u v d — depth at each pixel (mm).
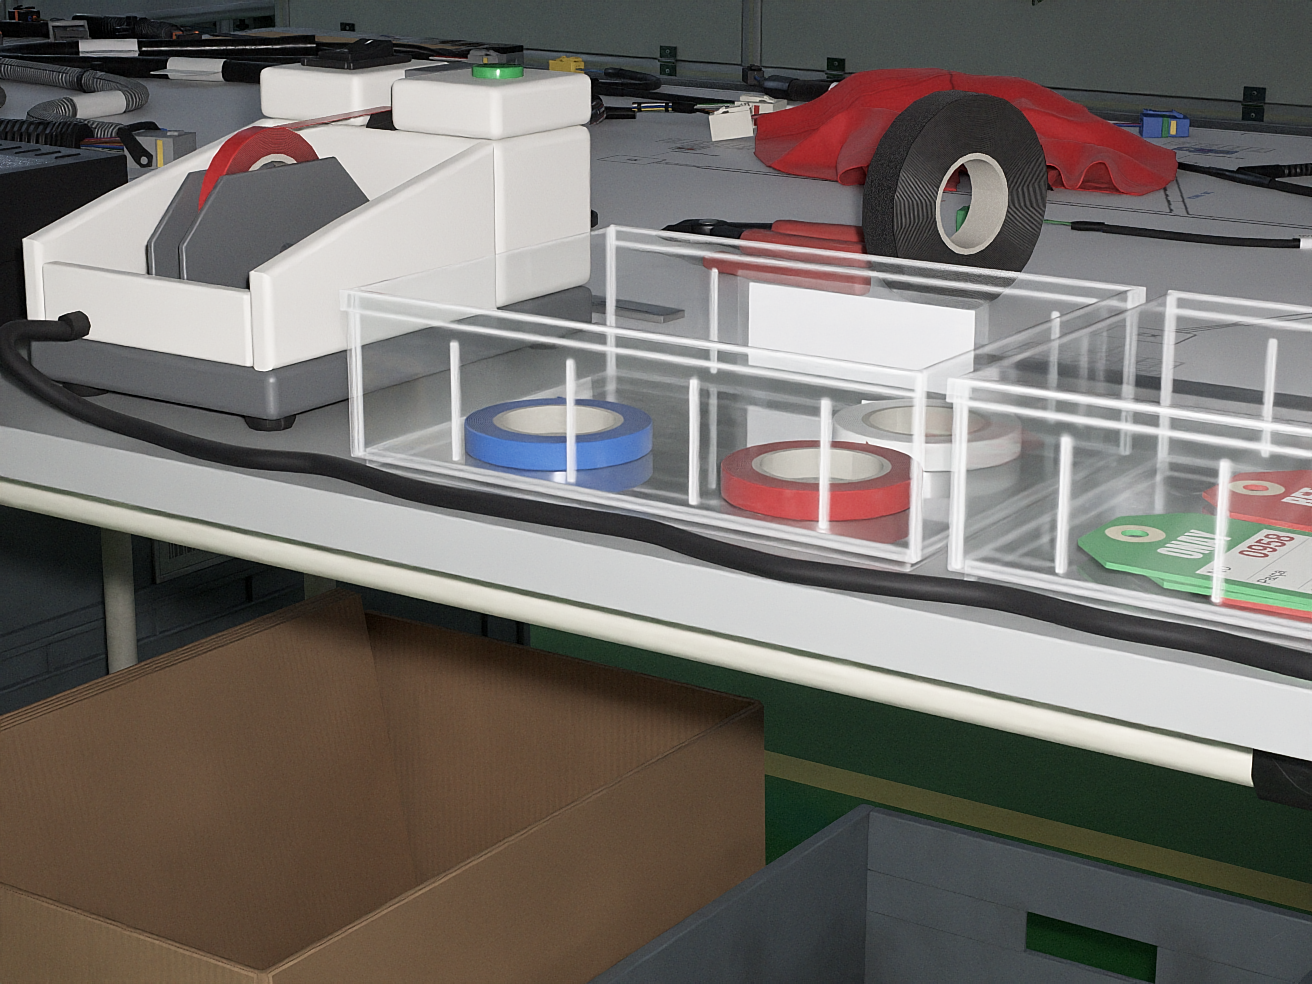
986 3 4604
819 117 1576
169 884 1942
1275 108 4345
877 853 1964
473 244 947
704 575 734
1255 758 687
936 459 808
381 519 800
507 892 1705
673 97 1777
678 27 4983
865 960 1993
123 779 1910
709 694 1983
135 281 893
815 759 3076
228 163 913
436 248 930
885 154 1054
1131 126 1616
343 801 2102
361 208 900
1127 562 700
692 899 1905
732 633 734
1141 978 2519
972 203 1100
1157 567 696
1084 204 1360
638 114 1720
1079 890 1871
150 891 1926
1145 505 799
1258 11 4326
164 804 1942
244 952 2001
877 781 3008
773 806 2935
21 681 2631
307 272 873
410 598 3129
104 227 942
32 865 1836
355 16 5433
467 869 1664
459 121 958
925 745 3122
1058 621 681
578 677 2054
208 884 1974
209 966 1533
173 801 1949
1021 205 1093
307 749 2071
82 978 1601
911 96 1551
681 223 1251
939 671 697
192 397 889
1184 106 4435
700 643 787
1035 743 3130
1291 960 1788
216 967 1530
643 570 747
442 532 787
